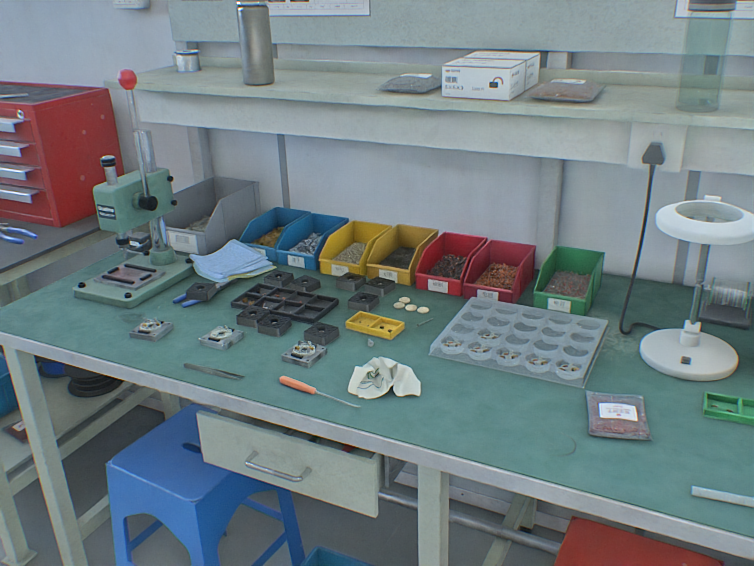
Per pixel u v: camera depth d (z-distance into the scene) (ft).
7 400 6.986
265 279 5.360
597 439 3.597
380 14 5.246
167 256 5.626
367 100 4.665
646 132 4.126
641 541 4.425
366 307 4.913
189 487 5.007
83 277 5.631
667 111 3.946
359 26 5.353
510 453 3.520
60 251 6.257
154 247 5.617
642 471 3.370
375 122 4.983
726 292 4.571
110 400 7.239
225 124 5.559
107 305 5.164
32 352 4.756
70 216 6.558
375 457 4.039
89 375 7.208
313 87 5.001
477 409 3.862
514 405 3.884
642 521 3.163
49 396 7.309
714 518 3.083
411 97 4.553
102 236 6.652
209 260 5.699
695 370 4.035
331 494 4.094
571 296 4.880
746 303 4.549
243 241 5.901
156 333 4.673
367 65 5.451
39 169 6.303
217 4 5.822
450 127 4.753
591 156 4.419
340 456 3.944
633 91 4.496
